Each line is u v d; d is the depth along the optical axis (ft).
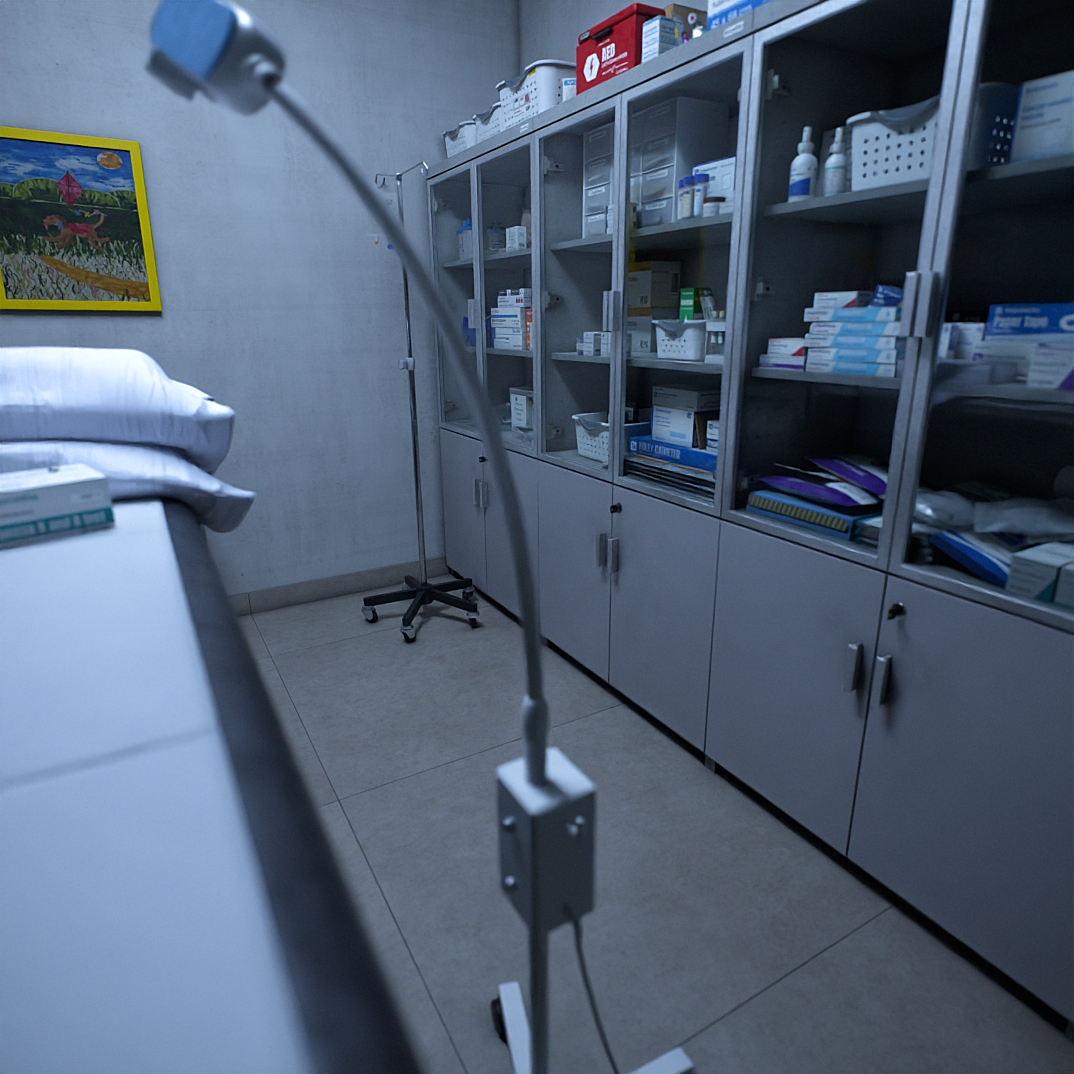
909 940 4.394
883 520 4.178
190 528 3.452
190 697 1.817
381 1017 1.037
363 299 9.122
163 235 7.869
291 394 8.971
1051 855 3.644
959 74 3.455
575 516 7.185
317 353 9.005
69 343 7.687
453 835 5.335
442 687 7.465
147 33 7.360
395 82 8.668
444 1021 3.929
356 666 7.939
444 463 10.041
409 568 10.386
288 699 7.271
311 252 8.673
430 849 5.198
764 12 4.326
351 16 8.253
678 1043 3.793
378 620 9.137
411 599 9.801
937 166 3.601
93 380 3.752
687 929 4.494
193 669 1.964
